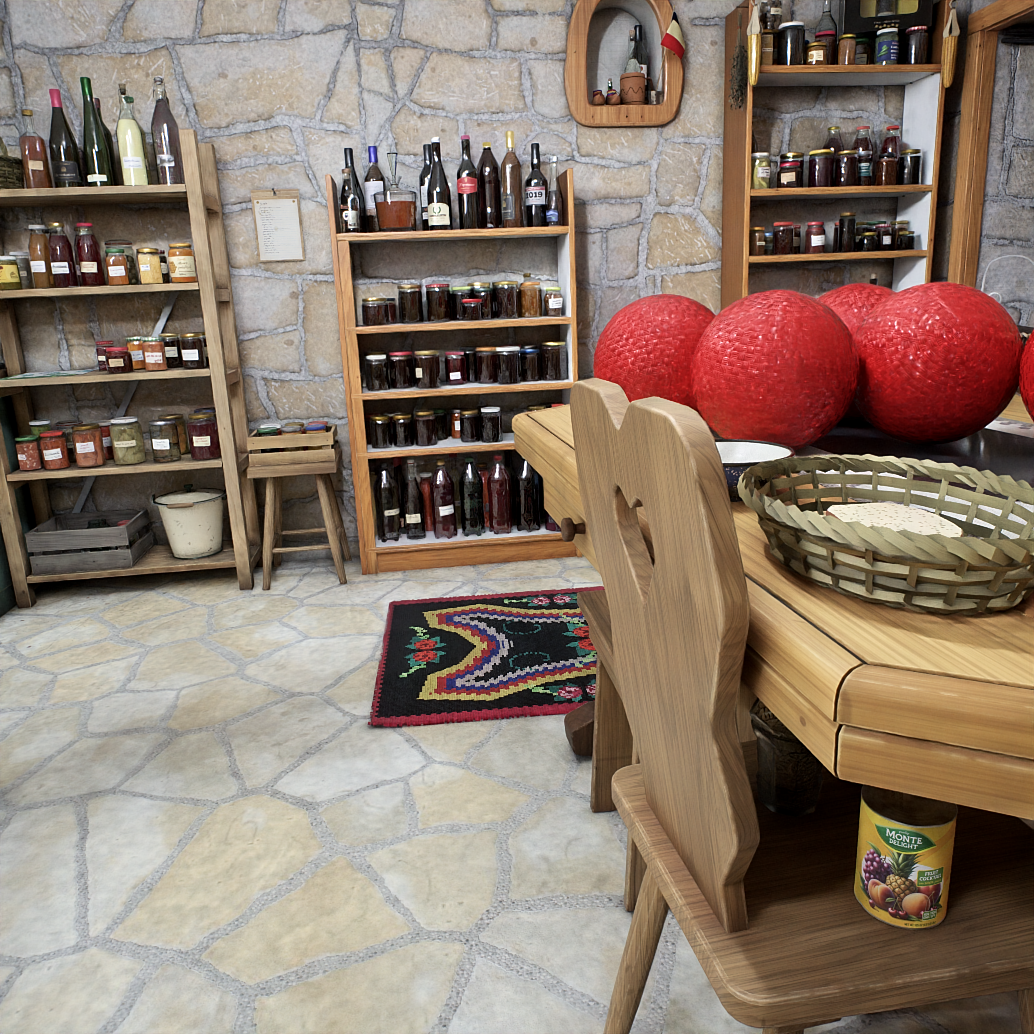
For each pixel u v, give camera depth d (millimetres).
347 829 1598
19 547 2812
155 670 2332
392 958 1280
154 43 2772
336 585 2964
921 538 537
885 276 3306
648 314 1207
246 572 2936
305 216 2966
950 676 491
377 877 1463
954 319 1019
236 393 3027
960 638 536
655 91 2996
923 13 2876
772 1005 642
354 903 1401
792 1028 669
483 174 2886
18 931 1366
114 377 2722
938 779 482
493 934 1321
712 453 543
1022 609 577
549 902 1385
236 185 2911
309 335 3067
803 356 1005
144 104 2811
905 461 764
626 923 1331
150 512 3146
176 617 2723
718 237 3181
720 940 702
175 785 1768
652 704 778
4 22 2700
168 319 2987
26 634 2630
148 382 3031
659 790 827
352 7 2826
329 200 2732
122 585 3058
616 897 1390
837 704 500
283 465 2867
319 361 3093
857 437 1209
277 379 3091
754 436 1065
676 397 1201
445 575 3018
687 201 3135
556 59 2953
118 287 2657
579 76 2948
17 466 2979
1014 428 1231
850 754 502
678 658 664
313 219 2972
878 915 715
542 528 3199
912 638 539
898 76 2985
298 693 2161
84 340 2967
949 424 1055
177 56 2791
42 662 2416
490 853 1513
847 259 3270
